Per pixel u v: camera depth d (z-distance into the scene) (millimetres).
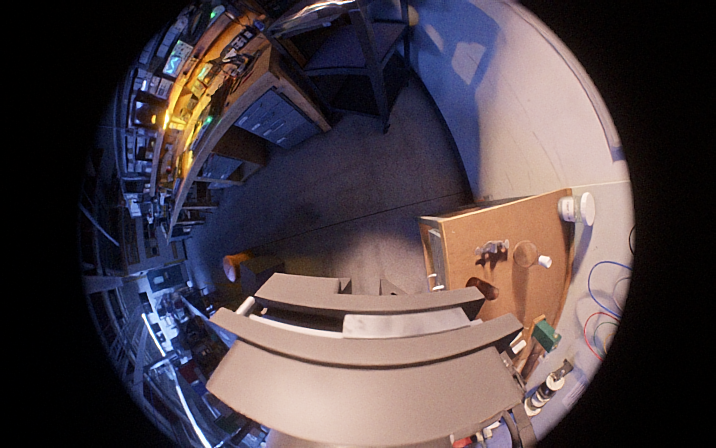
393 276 1249
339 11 148
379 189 1202
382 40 416
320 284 52
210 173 1083
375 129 1141
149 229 2002
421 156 1065
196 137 579
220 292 2461
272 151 1496
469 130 638
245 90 455
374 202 1227
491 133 460
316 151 1327
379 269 1279
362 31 245
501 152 448
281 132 1032
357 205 1272
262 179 1580
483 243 271
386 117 906
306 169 1379
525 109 195
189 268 3542
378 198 1213
